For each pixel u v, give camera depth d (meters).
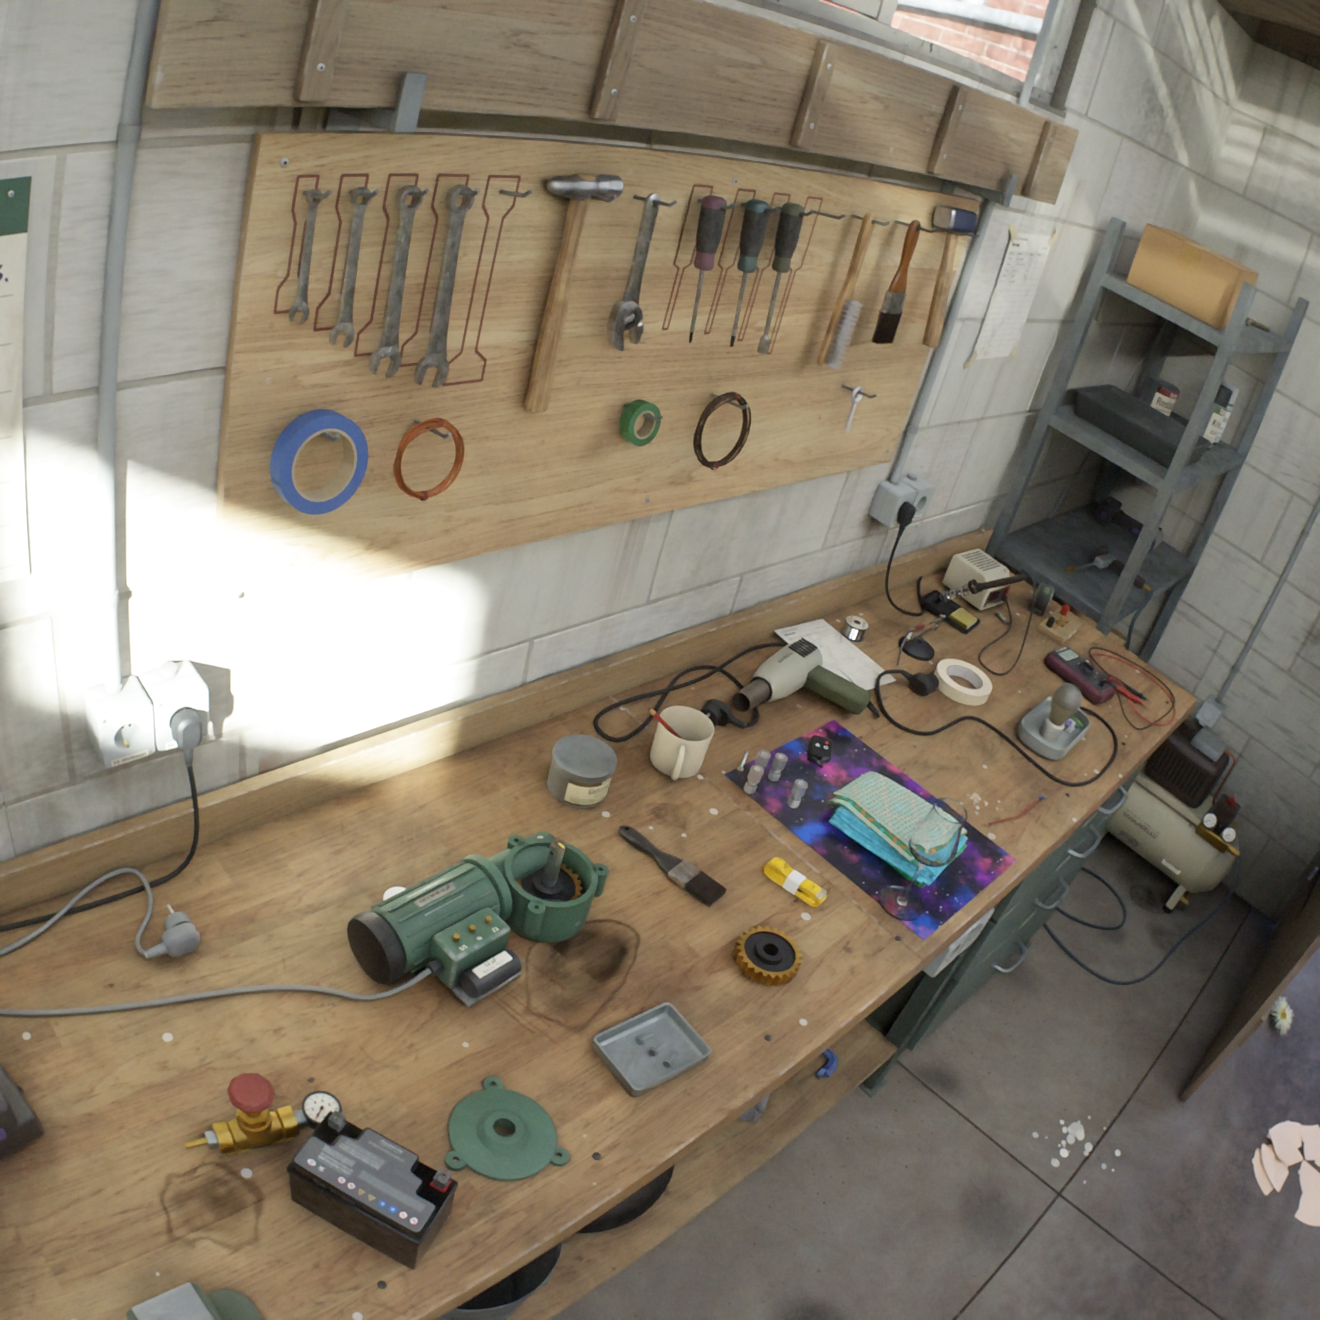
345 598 1.360
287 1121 0.986
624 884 1.468
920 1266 1.909
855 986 1.404
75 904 1.162
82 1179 0.872
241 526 1.148
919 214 1.747
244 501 1.133
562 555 1.626
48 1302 0.739
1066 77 1.934
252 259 0.977
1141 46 2.033
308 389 1.116
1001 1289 1.878
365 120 0.928
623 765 1.680
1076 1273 1.929
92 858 1.177
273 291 1.016
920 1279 1.881
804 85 1.260
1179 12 2.081
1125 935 2.939
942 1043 2.463
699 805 1.646
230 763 1.357
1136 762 2.062
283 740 1.408
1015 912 2.132
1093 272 2.356
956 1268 1.914
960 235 1.762
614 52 1.019
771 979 1.363
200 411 1.057
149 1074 1.010
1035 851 1.742
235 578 1.179
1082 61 1.898
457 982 1.216
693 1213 1.764
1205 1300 1.873
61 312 0.875
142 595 1.124
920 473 2.335
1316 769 2.946
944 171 1.580
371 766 1.478
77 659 1.096
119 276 0.881
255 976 1.171
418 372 1.170
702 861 1.544
